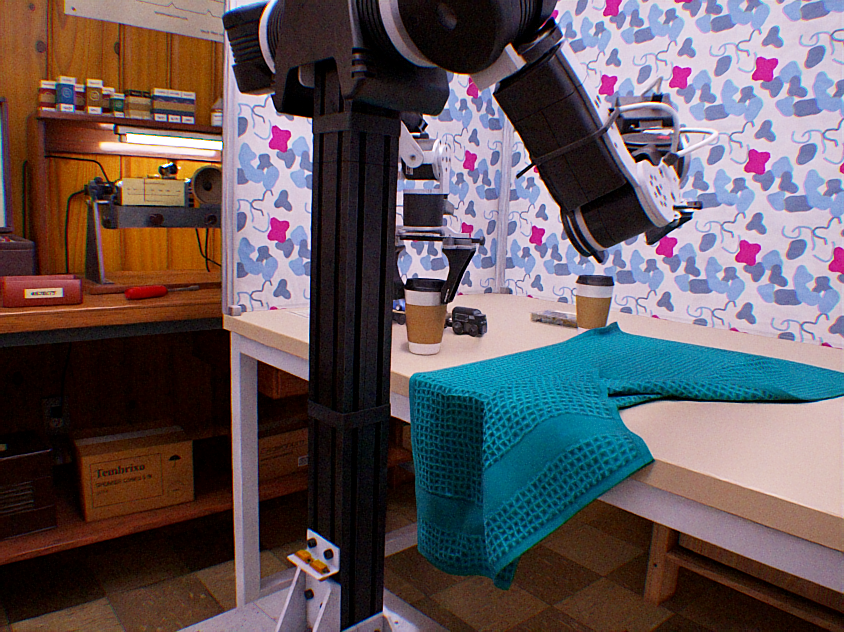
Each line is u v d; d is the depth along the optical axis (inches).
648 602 65.54
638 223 21.56
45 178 63.79
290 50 23.84
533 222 63.45
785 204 45.88
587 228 22.33
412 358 35.85
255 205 47.88
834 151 43.06
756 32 46.22
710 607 64.68
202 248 82.58
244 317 46.26
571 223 22.51
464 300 60.16
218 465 75.37
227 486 69.84
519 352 38.06
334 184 24.12
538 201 62.79
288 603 27.05
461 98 60.08
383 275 25.61
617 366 35.46
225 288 46.96
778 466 21.62
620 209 21.50
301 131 49.50
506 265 66.46
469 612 63.22
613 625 61.60
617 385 29.78
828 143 43.31
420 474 31.62
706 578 70.27
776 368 35.65
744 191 48.05
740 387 29.70
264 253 48.98
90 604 60.43
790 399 29.67
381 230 25.35
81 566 66.87
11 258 53.10
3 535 54.93
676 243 52.56
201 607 61.56
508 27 18.41
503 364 34.86
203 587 64.97
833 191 43.35
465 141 61.24
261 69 26.74
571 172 20.99
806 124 44.28
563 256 61.11
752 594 57.06
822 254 44.25
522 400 26.96
